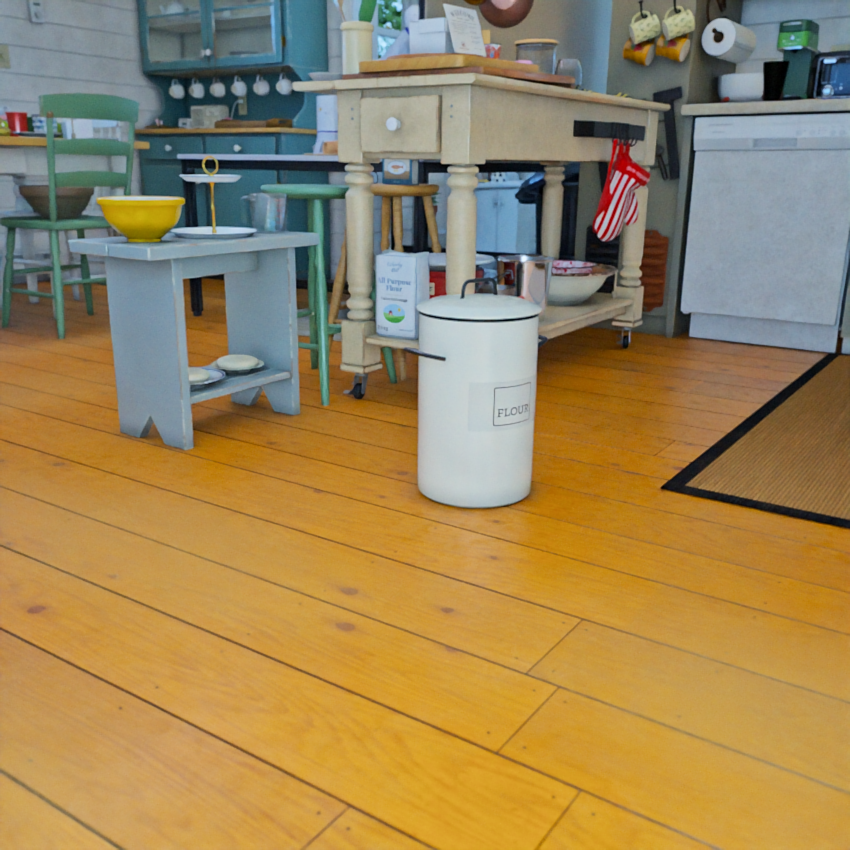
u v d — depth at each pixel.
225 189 5.203
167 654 1.290
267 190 2.591
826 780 1.045
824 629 1.382
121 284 2.190
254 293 2.486
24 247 4.295
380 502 1.872
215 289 4.962
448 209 2.348
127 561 1.587
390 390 2.798
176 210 2.103
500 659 1.285
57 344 3.434
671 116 3.497
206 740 1.100
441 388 1.795
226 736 1.109
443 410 1.804
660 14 3.457
